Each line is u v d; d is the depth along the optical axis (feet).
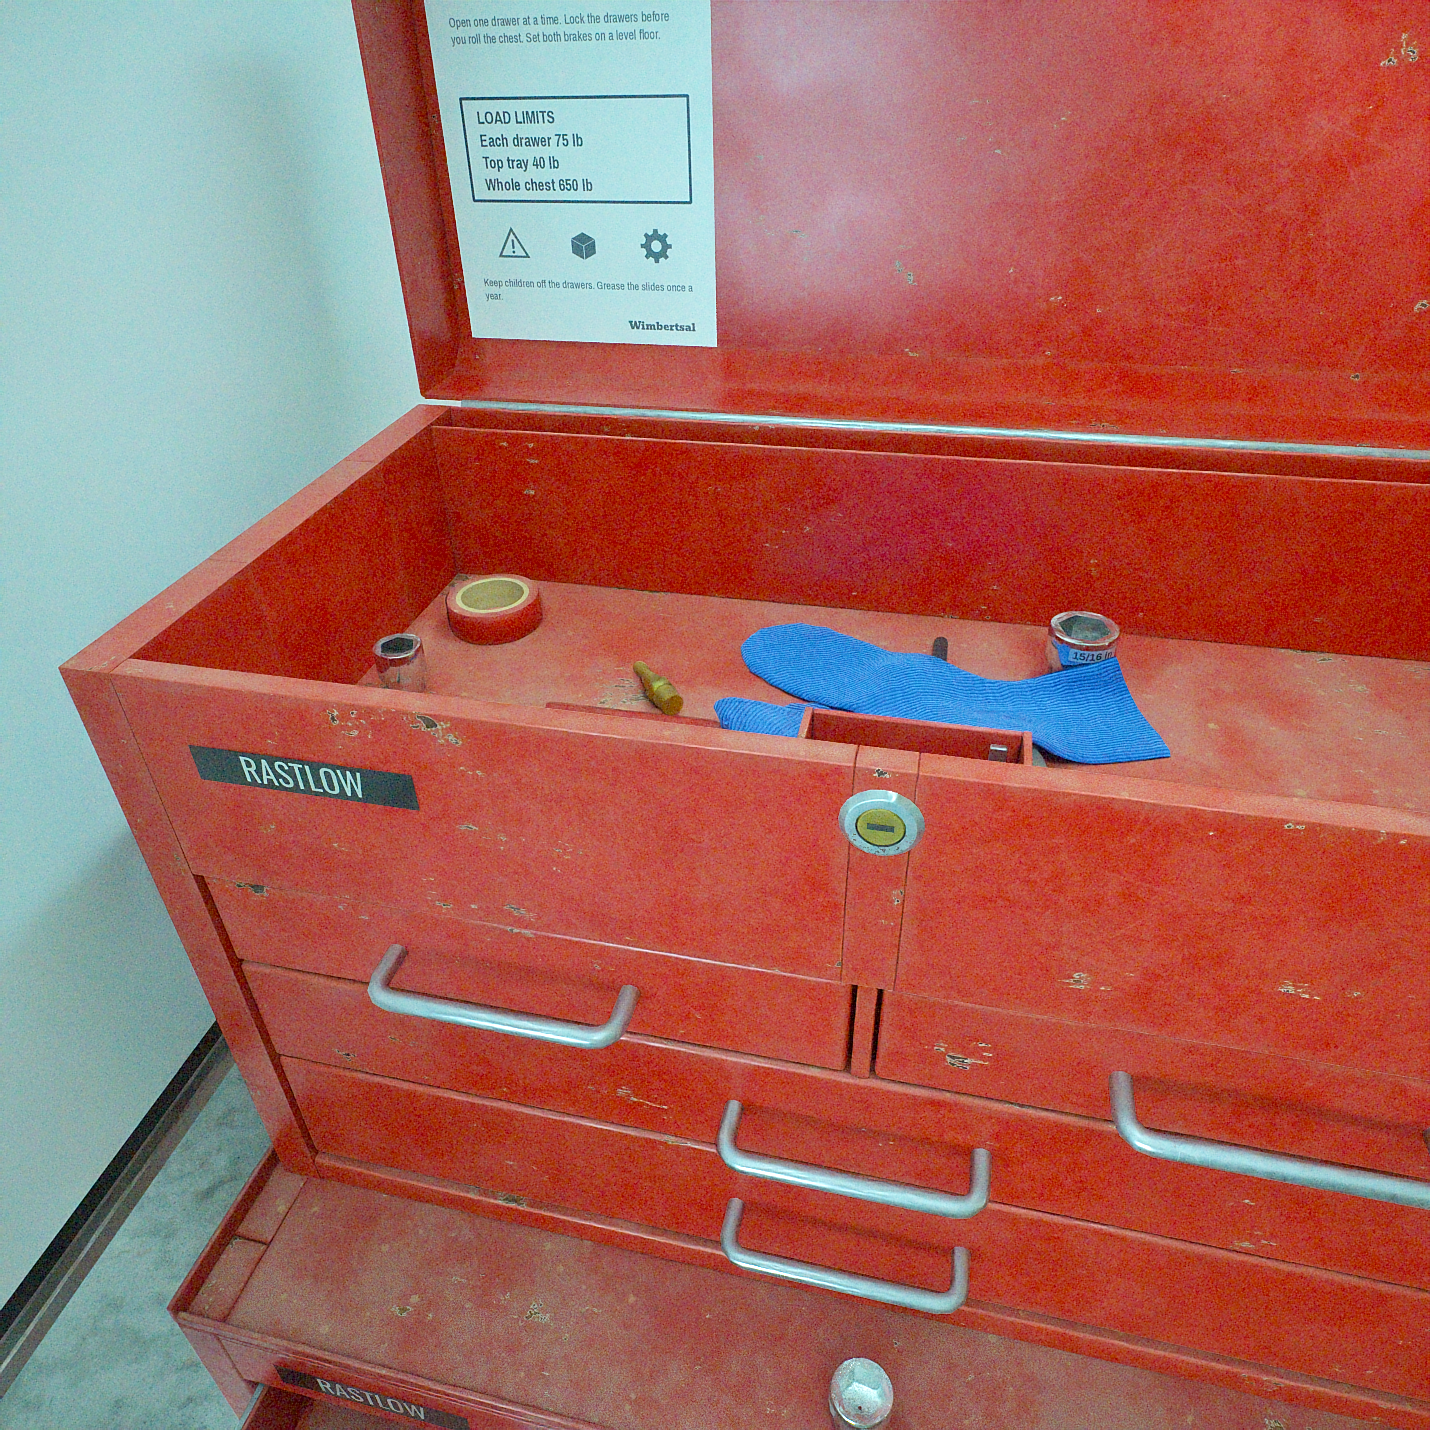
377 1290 1.855
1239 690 1.845
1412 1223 1.369
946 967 1.302
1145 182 1.876
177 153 1.822
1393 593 1.846
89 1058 1.838
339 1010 1.694
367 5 1.871
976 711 1.774
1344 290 1.893
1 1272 1.697
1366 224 1.831
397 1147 1.901
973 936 1.261
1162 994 1.241
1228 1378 1.663
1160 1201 1.467
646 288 2.188
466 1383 1.727
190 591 1.549
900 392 2.124
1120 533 1.902
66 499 1.666
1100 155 1.870
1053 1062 1.361
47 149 1.566
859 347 2.152
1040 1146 1.463
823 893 1.281
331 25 2.210
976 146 1.908
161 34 1.759
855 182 1.988
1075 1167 1.470
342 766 1.358
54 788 1.702
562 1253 1.899
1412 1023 1.176
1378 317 1.903
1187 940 1.186
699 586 2.177
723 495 2.049
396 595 2.064
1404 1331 1.499
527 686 1.928
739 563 2.125
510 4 1.962
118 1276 4.740
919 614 2.092
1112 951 1.222
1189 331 1.990
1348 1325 1.523
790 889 1.291
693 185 2.058
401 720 1.288
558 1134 1.746
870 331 2.129
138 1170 2.079
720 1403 1.691
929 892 1.239
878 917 1.282
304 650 1.786
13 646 1.597
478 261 2.242
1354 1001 1.178
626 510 2.119
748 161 2.012
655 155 2.044
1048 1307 1.684
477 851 1.390
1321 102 1.754
